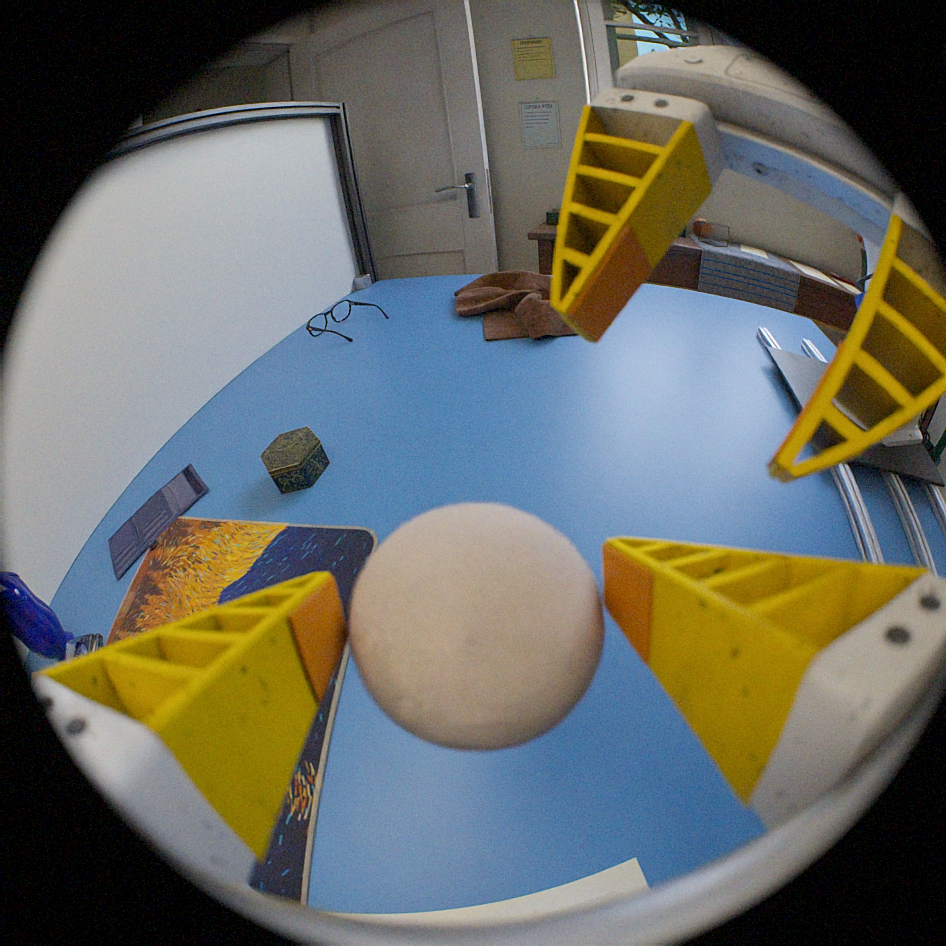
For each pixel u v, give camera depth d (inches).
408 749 8.56
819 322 35.58
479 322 27.56
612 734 8.40
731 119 2.30
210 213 19.09
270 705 1.99
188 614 11.54
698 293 31.50
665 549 3.25
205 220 18.95
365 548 13.53
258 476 17.28
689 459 15.42
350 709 9.42
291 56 27.63
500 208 51.80
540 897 5.14
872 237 2.10
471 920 4.68
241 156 18.97
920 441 12.88
